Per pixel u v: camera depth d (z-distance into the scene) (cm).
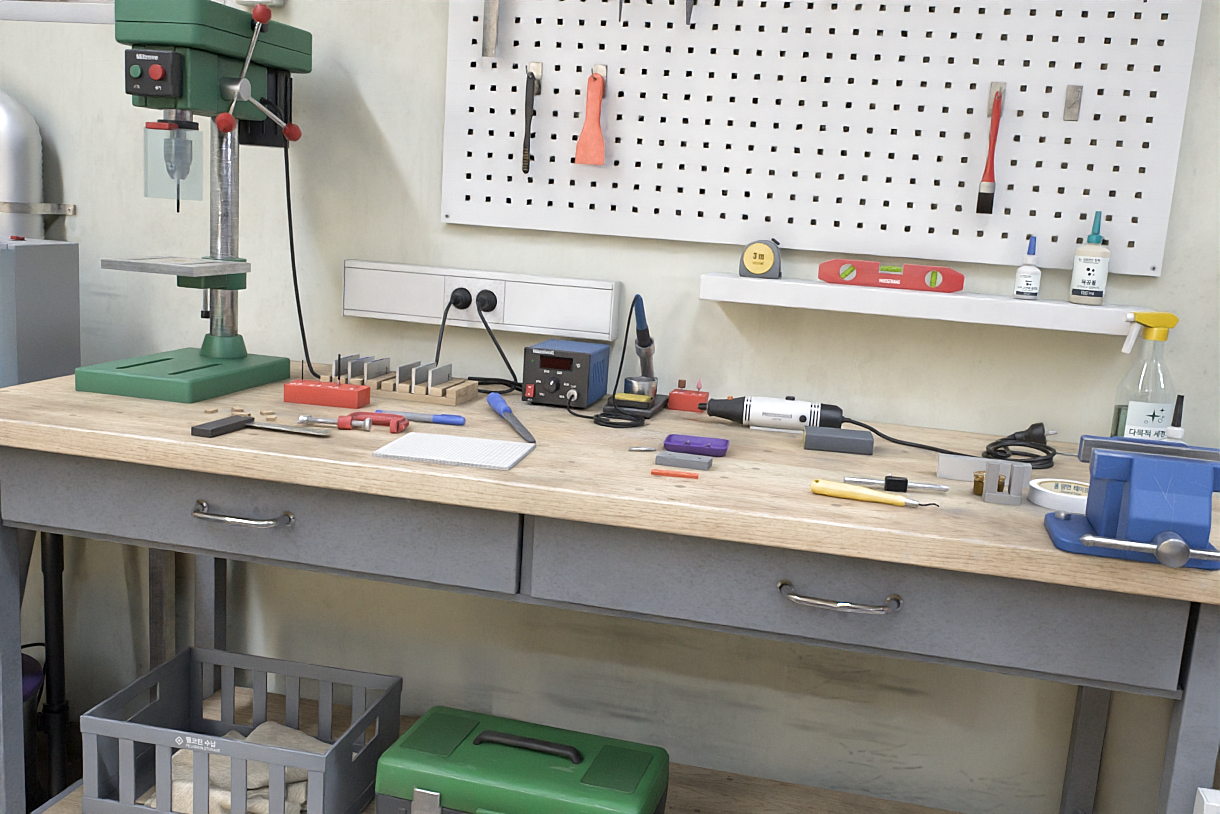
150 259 181.1
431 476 141.1
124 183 222.8
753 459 160.7
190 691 206.1
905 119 186.2
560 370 187.5
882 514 135.7
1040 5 178.9
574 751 170.2
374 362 190.8
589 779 165.1
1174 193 180.9
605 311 199.8
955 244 187.5
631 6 193.2
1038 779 200.8
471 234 208.4
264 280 219.3
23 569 223.9
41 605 243.4
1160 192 179.3
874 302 182.2
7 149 215.4
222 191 190.6
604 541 143.3
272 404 176.2
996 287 189.2
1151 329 170.3
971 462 155.9
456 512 147.2
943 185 186.5
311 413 171.4
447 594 221.2
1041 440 182.3
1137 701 194.8
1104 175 180.8
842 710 206.9
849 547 130.7
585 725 219.0
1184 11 174.5
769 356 199.6
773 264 189.2
